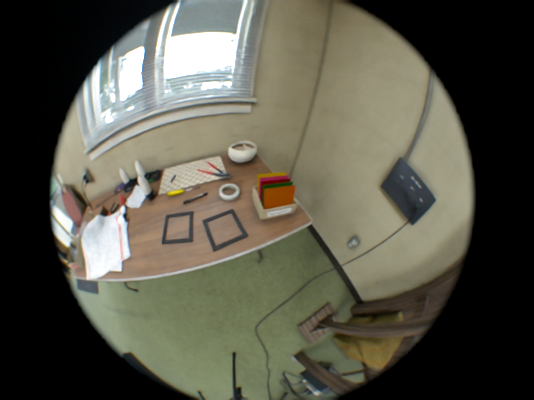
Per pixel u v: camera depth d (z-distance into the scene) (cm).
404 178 36.6
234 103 64.2
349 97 54.1
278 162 125.6
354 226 83.3
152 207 48.2
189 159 79.2
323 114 81.6
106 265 16.9
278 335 58.7
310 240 131.2
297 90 72.5
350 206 84.7
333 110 71.6
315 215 127.0
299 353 41.4
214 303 74.3
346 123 66.9
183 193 58.2
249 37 28.9
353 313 64.8
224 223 50.5
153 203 49.9
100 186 37.2
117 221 33.2
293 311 76.3
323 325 55.7
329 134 84.7
